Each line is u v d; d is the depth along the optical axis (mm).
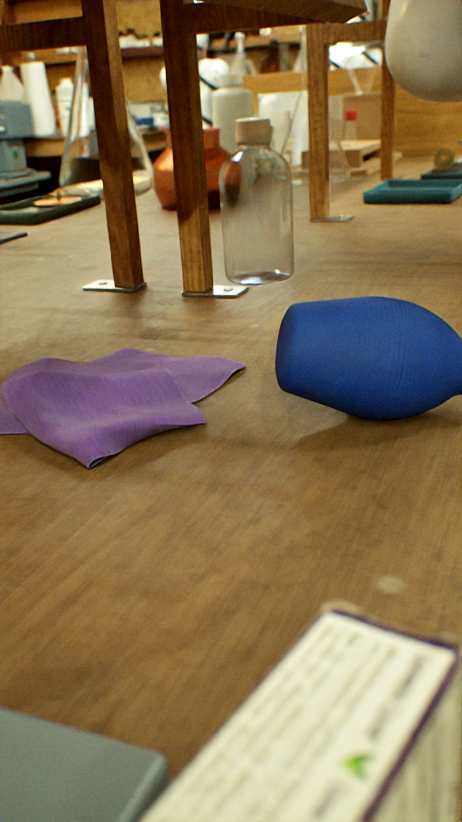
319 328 370
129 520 322
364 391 371
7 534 318
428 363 368
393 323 368
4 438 408
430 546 291
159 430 394
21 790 165
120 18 4109
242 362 497
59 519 326
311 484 341
